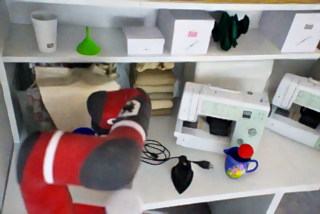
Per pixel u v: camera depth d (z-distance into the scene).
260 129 1.428
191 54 1.411
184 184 1.336
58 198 0.756
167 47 1.429
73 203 0.770
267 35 1.635
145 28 1.399
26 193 0.686
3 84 1.266
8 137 1.359
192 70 1.609
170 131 1.629
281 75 1.978
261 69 1.654
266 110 1.395
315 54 1.559
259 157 1.559
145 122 0.812
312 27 1.485
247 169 1.394
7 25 1.359
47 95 1.277
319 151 1.649
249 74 1.649
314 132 1.621
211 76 1.593
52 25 1.211
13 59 1.218
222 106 1.412
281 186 1.431
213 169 1.458
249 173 1.467
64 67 1.426
